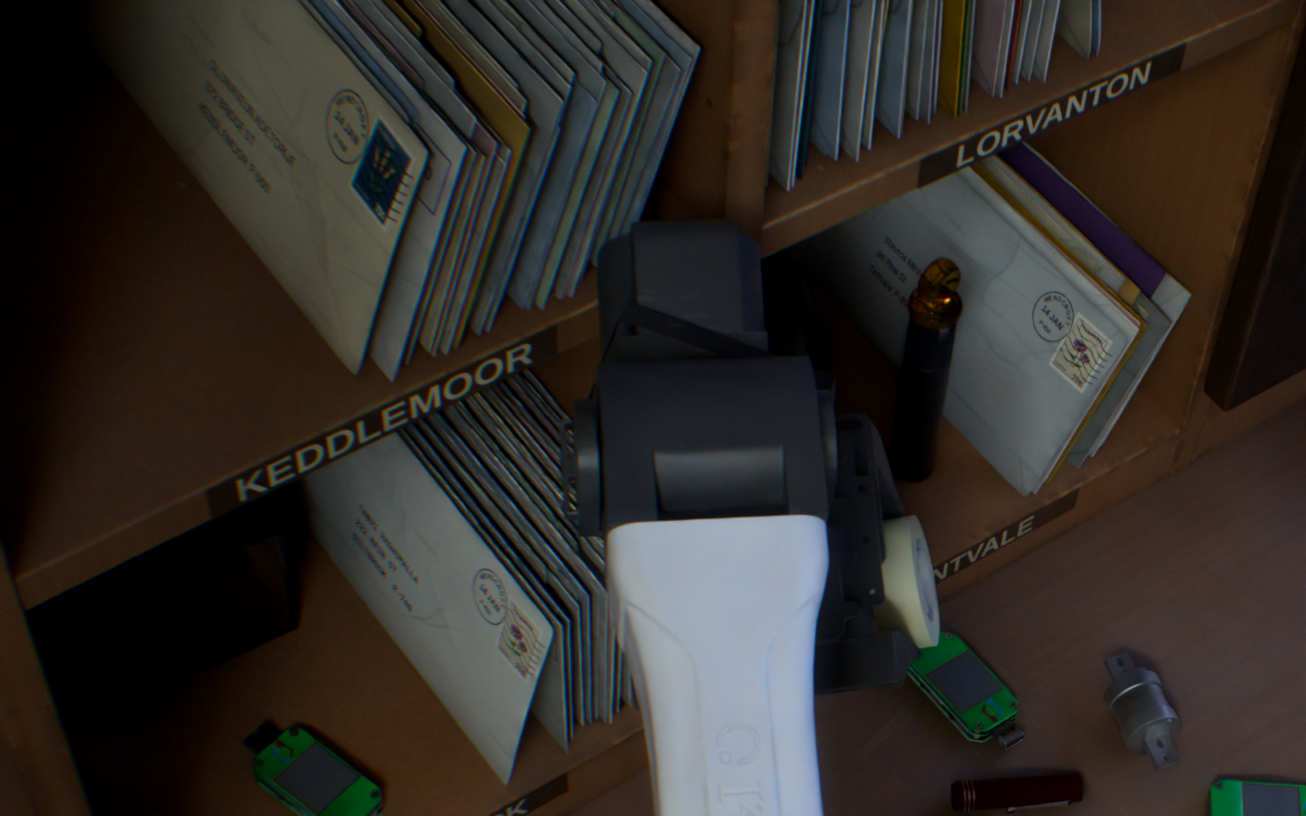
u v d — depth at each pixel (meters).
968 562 1.226
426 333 0.837
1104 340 1.196
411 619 1.102
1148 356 1.219
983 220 1.230
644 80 0.813
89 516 0.781
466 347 0.850
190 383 0.820
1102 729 1.213
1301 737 1.230
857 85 0.908
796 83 0.877
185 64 0.861
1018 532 1.240
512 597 1.037
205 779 1.063
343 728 1.092
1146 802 1.192
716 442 0.731
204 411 0.814
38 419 0.800
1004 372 1.233
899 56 0.910
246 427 0.813
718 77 0.840
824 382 0.797
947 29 0.927
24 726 0.811
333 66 0.802
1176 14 1.023
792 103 0.886
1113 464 1.262
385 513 1.091
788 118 0.893
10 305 0.827
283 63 0.820
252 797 1.062
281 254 0.845
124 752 1.064
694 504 0.735
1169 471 1.311
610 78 0.817
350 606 1.131
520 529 1.059
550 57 0.811
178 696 1.086
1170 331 1.248
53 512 0.779
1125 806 1.188
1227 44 1.037
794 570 0.723
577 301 0.872
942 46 0.936
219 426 0.811
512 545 1.059
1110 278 1.213
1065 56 0.995
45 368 0.813
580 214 0.848
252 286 0.850
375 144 0.794
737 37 0.818
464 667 1.080
